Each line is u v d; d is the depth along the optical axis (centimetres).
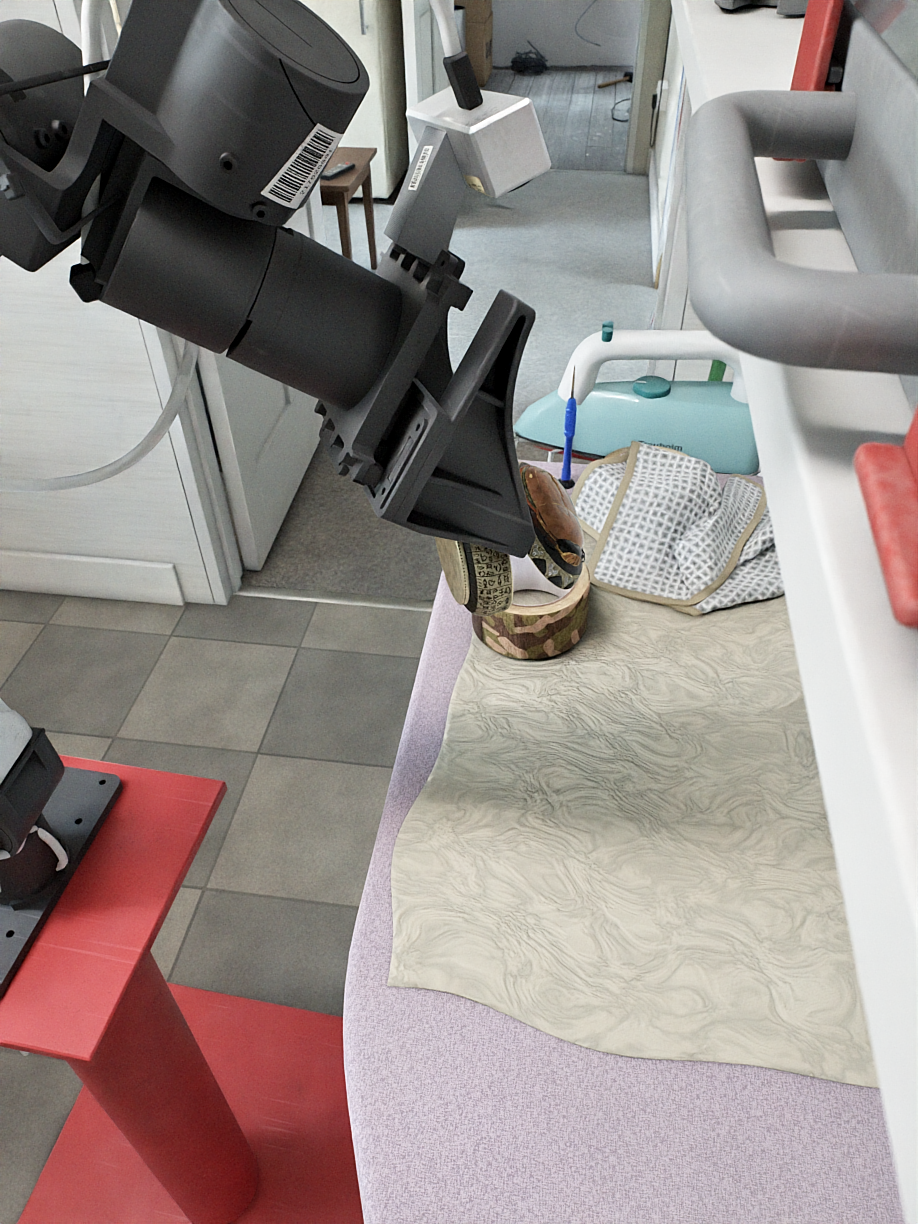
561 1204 46.3
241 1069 133.7
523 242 386.6
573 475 96.4
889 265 19.0
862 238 21.5
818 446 16.8
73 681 195.1
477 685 73.4
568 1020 53.2
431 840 62.5
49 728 185.2
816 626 14.5
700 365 156.7
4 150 28.8
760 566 83.2
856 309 14.2
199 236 31.7
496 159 31.6
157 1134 95.2
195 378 185.1
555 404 100.5
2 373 177.9
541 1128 49.0
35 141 29.7
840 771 12.7
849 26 24.5
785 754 67.9
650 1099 50.0
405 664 198.0
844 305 14.2
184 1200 110.7
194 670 197.2
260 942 149.9
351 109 29.2
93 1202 121.2
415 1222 45.8
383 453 38.0
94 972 64.9
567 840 62.4
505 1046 52.2
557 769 67.0
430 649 76.9
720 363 140.7
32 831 65.8
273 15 28.2
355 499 245.1
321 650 201.5
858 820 11.8
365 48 378.8
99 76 31.3
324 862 161.1
